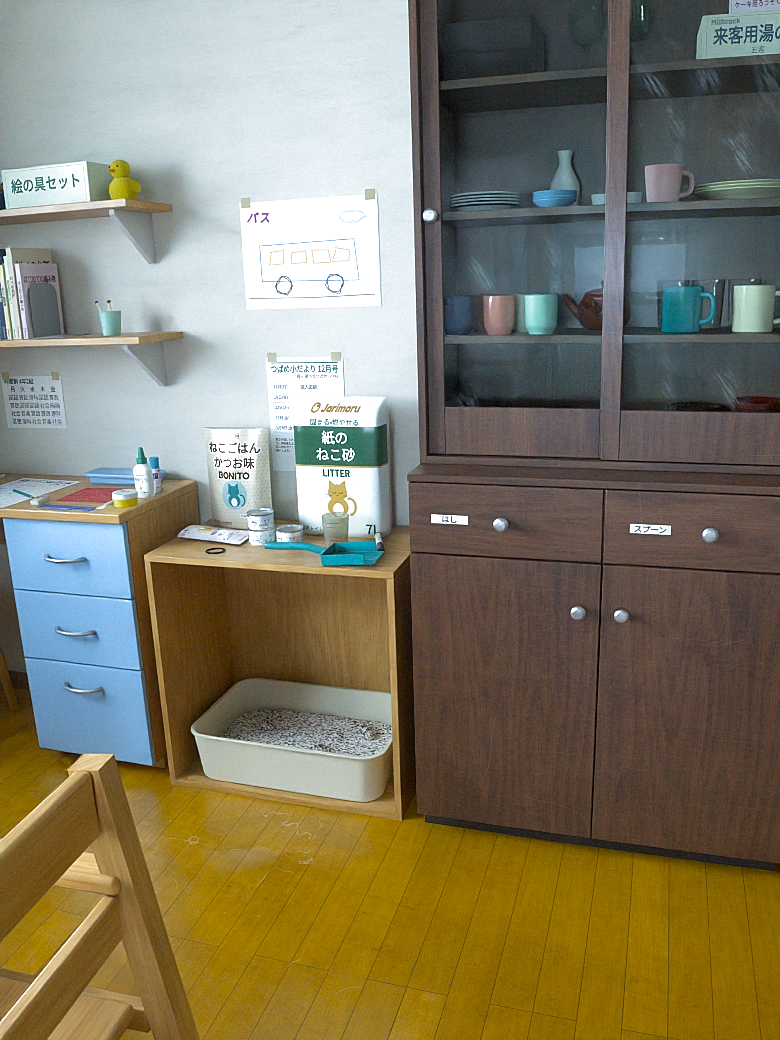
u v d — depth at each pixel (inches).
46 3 84.18
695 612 64.69
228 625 96.17
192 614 88.40
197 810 82.29
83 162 80.59
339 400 82.48
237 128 81.93
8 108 88.43
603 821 71.52
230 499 87.39
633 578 65.41
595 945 63.60
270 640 95.21
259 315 86.30
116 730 87.36
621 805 70.66
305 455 82.88
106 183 83.57
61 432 96.98
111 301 90.77
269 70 79.58
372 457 81.11
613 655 67.48
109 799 31.45
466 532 68.39
